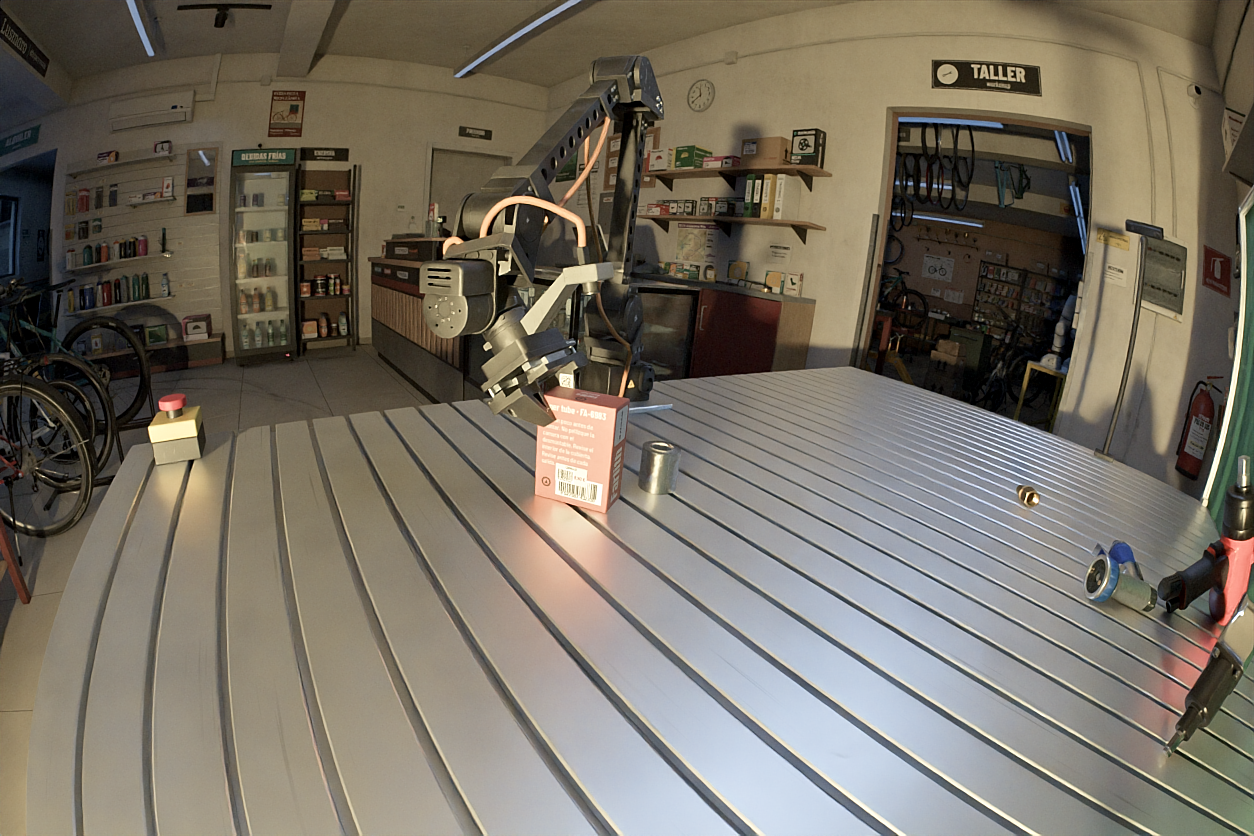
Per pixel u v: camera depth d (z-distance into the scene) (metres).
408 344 3.429
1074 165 3.052
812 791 0.238
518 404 0.509
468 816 0.226
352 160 4.289
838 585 0.438
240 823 0.183
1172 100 0.934
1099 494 0.697
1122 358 1.670
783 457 0.743
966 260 8.541
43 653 0.813
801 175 2.890
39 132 2.037
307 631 0.323
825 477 0.685
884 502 0.616
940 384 4.753
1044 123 1.763
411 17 3.149
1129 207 1.447
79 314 3.063
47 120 2.052
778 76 2.964
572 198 5.132
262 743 0.227
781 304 2.925
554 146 0.544
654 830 0.218
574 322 1.754
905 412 1.095
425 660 0.318
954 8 1.841
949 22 1.909
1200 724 0.153
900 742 0.266
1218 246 1.008
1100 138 1.457
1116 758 0.199
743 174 3.322
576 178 5.022
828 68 2.654
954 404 1.259
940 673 0.323
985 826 0.192
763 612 0.398
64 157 2.398
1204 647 0.262
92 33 1.542
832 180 2.863
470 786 0.233
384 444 0.661
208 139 3.356
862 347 3.020
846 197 2.814
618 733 0.279
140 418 2.465
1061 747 0.230
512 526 0.499
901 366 4.271
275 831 0.179
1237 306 0.979
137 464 0.512
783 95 2.978
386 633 0.337
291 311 3.966
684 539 0.507
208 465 0.541
